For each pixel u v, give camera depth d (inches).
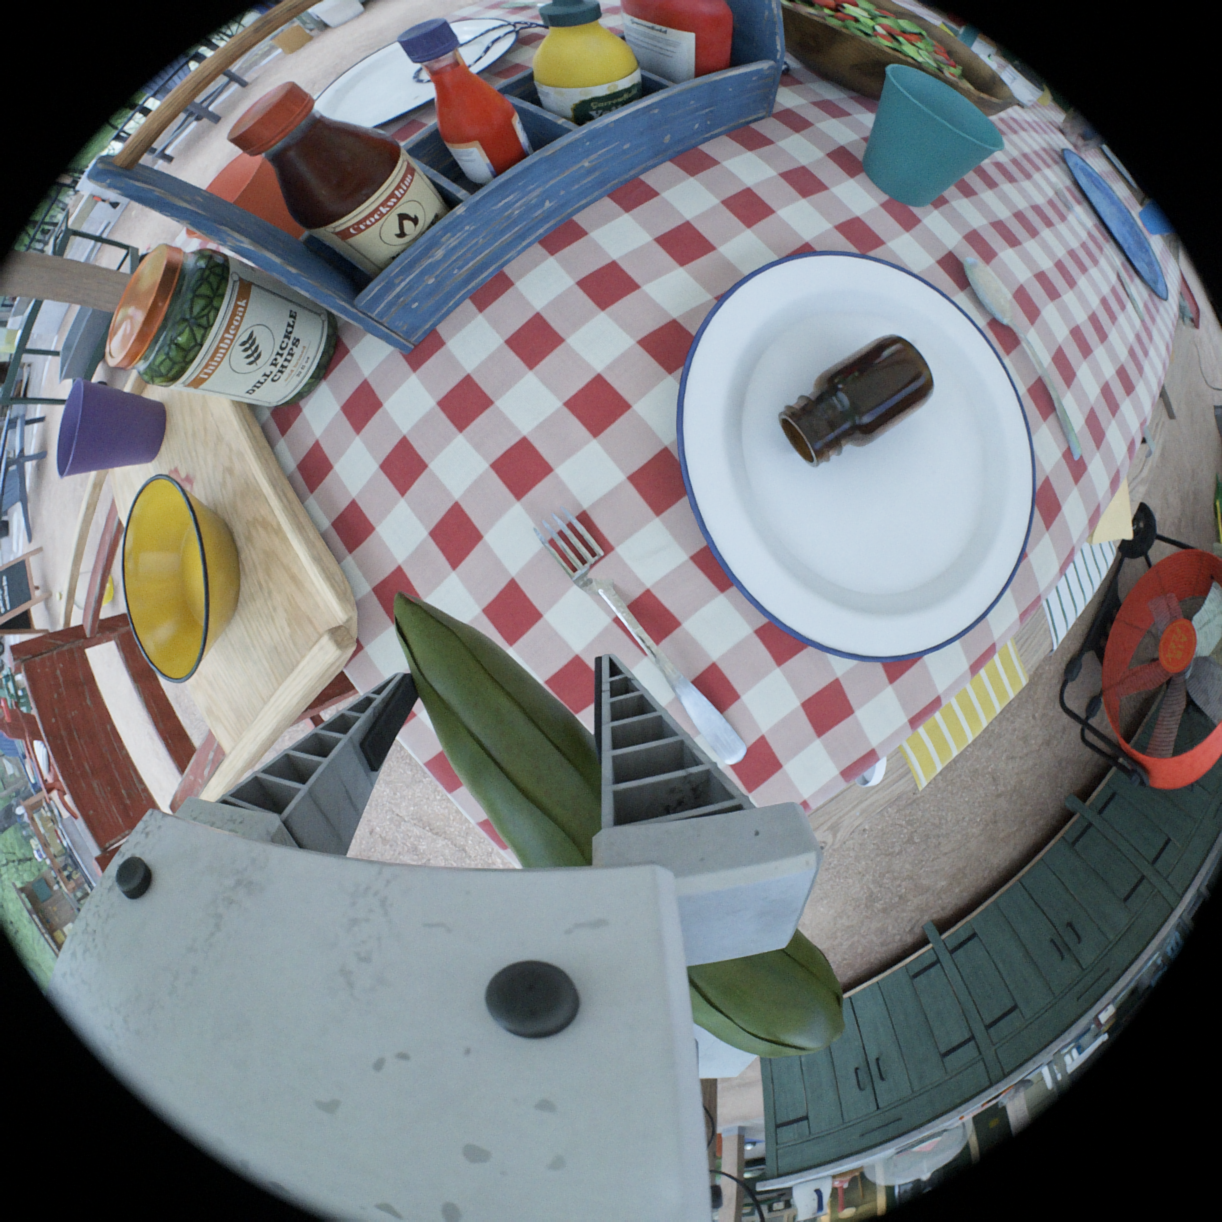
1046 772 37.26
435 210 7.78
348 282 9.29
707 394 9.41
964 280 8.34
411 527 11.50
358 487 11.54
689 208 9.29
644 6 3.67
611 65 5.17
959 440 9.17
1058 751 36.64
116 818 12.17
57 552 58.03
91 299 24.96
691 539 10.69
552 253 9.96
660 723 3.42
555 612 11.35
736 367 9.35
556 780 3.67
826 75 6.67
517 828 3.63
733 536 9.80
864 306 8.87
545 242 9.92
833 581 10.23
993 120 5.28
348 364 11.07
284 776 3.11
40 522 60.12
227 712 12.55
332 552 11.89
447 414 10.95
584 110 6.71
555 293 10.14
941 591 9.56
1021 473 8.43
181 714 53.01
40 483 58.60
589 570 11.09
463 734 4.03
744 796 2.38
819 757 10.94
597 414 10.52
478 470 11.07
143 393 11.43
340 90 8.60
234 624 11.87
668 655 11.16
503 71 8.62
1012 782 38.22
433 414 10.99
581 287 10.04
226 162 37.57
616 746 3.39
